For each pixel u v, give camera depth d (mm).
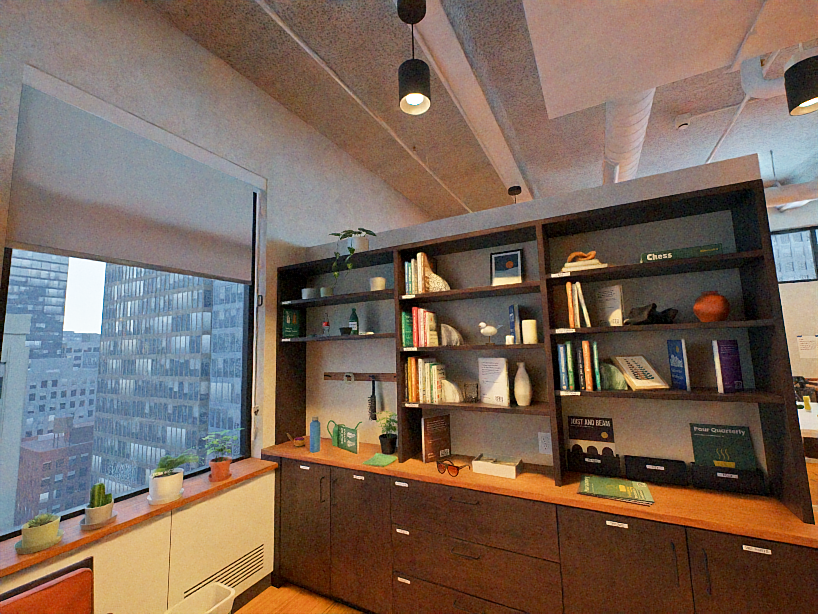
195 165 2267
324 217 3247
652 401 1752
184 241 2166
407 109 1626
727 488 1556
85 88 1740
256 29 2199
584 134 3449
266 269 2621
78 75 1720
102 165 1827
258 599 2171
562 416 1937
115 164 1878
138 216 1955
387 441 2227
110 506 1595
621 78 1794
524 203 2156
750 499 1476
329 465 2169
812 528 1243
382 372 2506
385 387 2483
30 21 1582
